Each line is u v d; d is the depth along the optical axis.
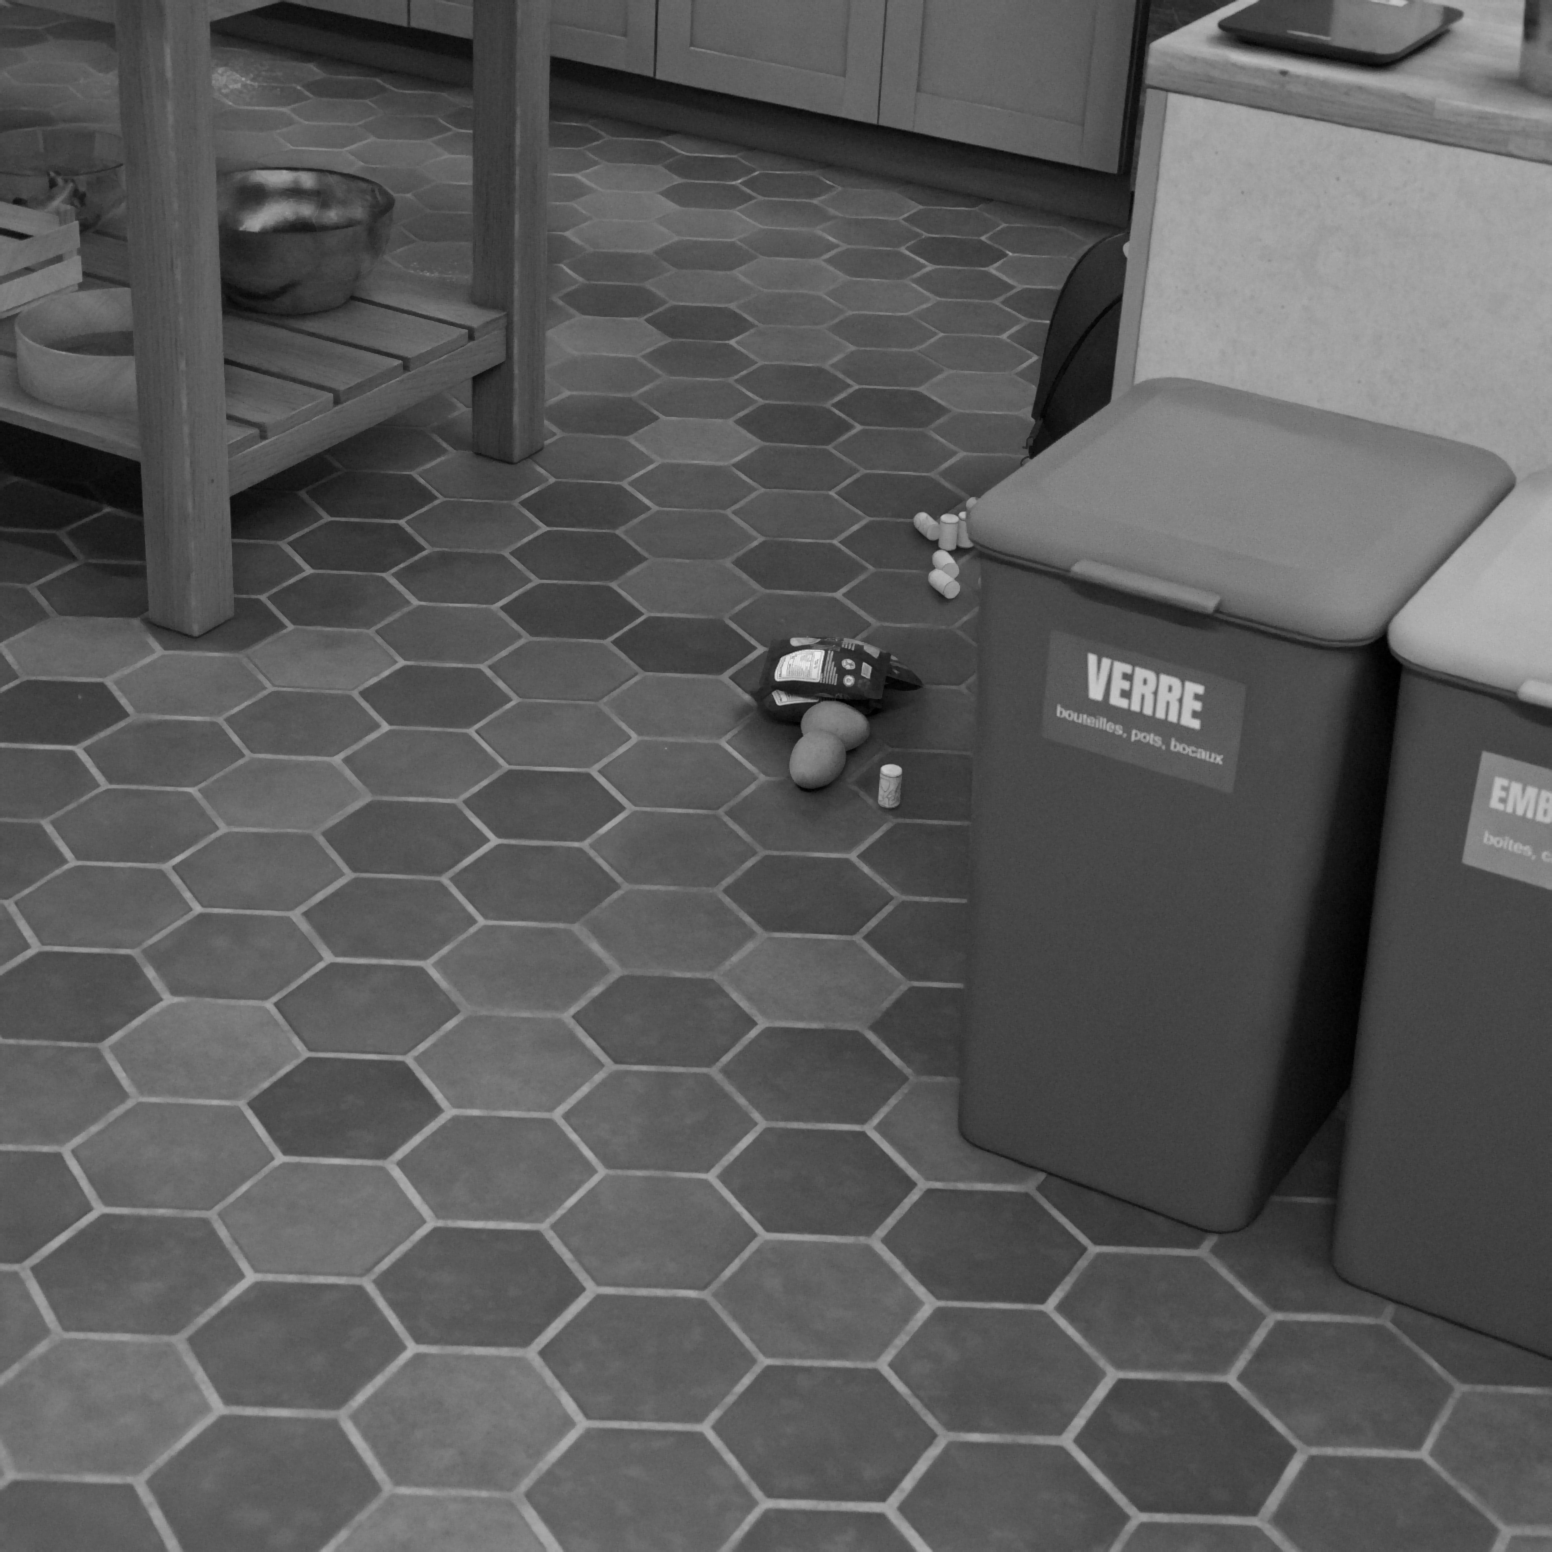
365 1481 2.183
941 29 4.995
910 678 3.362
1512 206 2.454
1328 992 2.498
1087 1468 2.240
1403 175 2.492
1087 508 2.298
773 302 4.599
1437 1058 2.307
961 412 4.217
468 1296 2.383
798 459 4.024
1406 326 2.545
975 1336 2.371
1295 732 2.243
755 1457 2.229
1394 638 2.165
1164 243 2.630
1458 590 2.199
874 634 3.538
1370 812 2.418
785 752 3.255
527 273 3.840
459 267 4.671
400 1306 2.367
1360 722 2.280
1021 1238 2.489
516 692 3.351
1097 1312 2.406
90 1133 2.556
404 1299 2.375
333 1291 2.379
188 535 3.364
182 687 3.319
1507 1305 2.377
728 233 4.898
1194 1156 2.477
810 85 5.159
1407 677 2.184
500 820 3.085
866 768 3.234
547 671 3.403
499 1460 2.211
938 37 5.003
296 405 3.514
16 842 2.991
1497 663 2.120
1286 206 2.556
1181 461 2.397
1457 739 2.174
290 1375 2.285
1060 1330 2.383
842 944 2.899
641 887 2.979
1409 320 2.541
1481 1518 2.211
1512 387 2.518
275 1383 2.276
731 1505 2.182
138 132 3.155
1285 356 2.614
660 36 5.275
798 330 4.490
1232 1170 2.468
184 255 3.209
